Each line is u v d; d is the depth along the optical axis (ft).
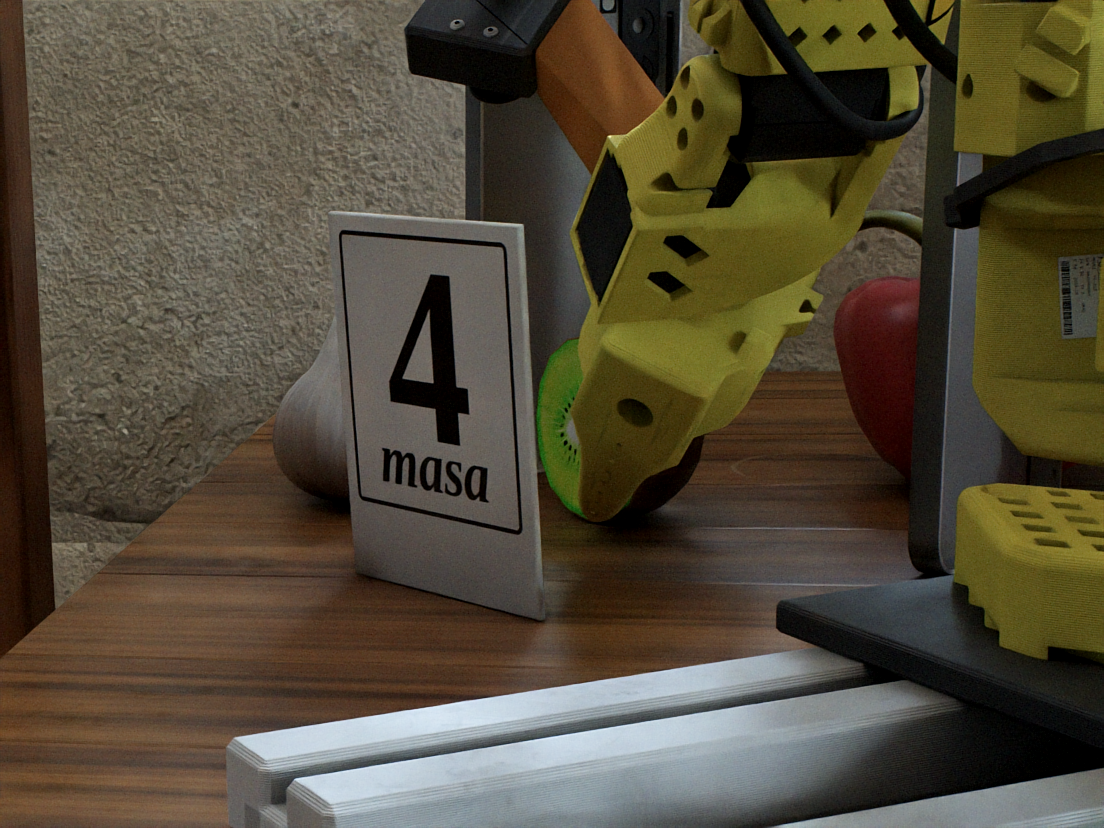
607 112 2.081
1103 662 1.282
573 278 2.614
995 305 1.506
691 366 2.031
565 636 1.973
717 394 2.063
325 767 1.260
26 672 1.941
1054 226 1.465
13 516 2.671
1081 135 1.381
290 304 3.417
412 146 3.322
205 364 3.469
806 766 1.270
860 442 2.707
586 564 2.210
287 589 2.170
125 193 3.438
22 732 1.782
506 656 1.923
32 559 2.702
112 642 2.019
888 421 2.394
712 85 1.848
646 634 1.968
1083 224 1.456
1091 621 1.275
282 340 3.433
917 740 1.291
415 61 2.105
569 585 2.137
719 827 1.258
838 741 1.273
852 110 1.864
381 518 2.162
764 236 1.957
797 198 1.951
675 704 1.329
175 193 3.420
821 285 3.232
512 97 2.133
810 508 2.393
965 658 1.305
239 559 2.293
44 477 2.745
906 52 1.813
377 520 2.168
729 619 2.001
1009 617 1.314
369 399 2.136
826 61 1.805
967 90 1.481
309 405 2.456
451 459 2.062
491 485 2.027
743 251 1.969
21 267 2.644
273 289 3.418
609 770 1.227
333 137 3.346
